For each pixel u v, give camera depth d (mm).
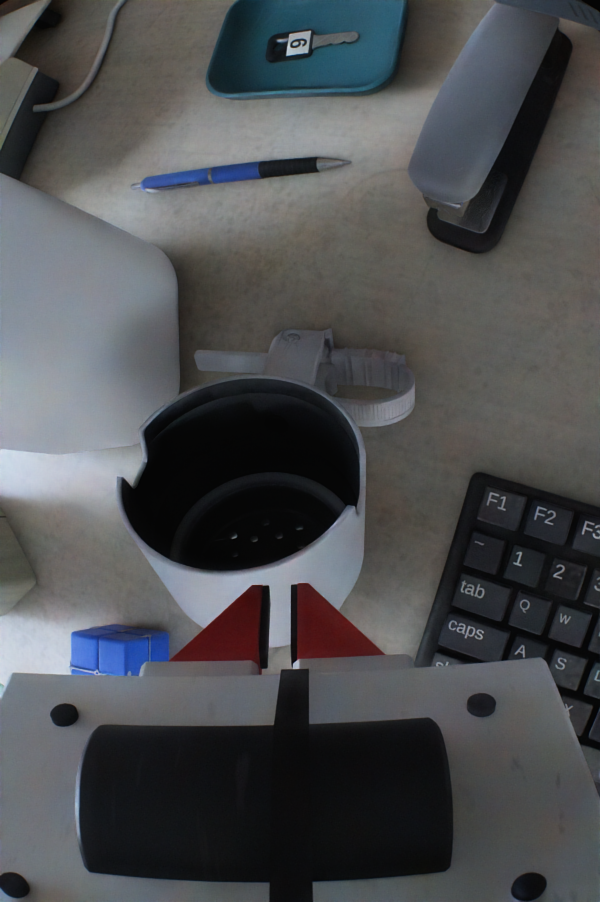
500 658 306
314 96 371
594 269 312
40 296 293
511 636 310
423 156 289
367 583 352
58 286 304
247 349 387
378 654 182
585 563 298
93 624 423
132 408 360
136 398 358
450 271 342
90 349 322
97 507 425
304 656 183
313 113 377
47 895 101
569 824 112
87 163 447
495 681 151
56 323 302
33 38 497
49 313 298
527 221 326
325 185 372
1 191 273
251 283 388
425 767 112
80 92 448
